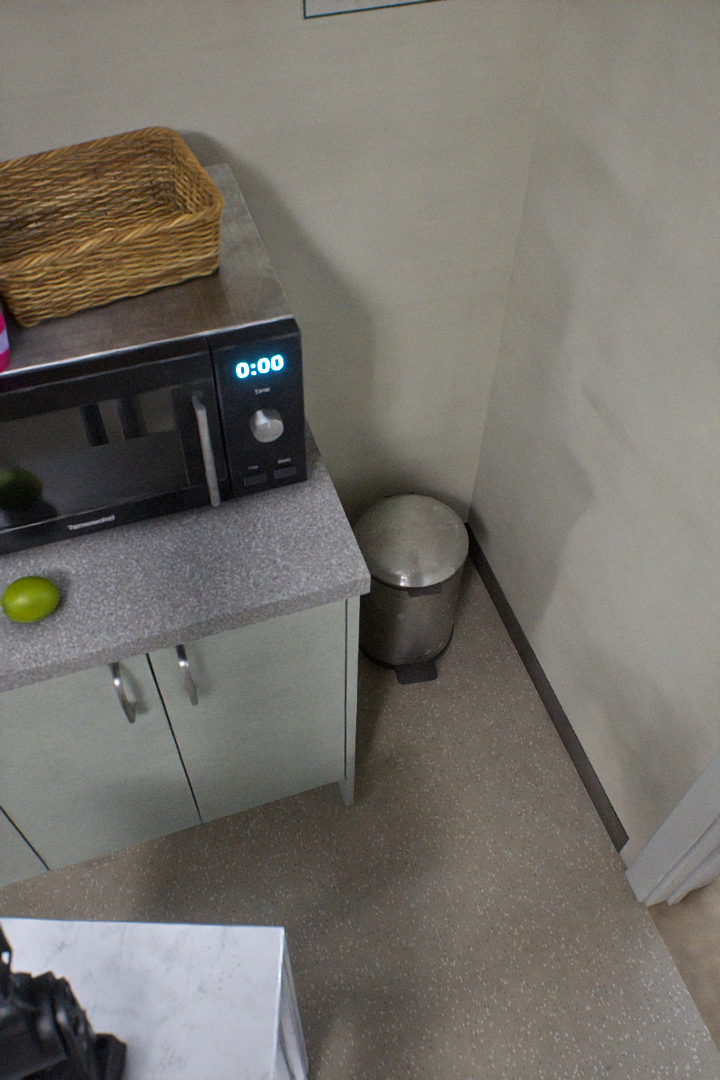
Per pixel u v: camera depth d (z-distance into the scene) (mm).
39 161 1154
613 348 1457
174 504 1264
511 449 1957
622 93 1271
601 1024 1728
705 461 1292
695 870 1712
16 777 1425
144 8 1193
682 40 1127
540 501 1877
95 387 1066
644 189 1276
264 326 1108
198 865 1897
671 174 1210
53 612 1196
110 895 1859
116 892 1862
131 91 1267
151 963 918
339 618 1374
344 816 1964
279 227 1509
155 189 1279
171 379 1094
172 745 1510
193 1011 893
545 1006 1745
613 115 1304
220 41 1255
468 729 2091
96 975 911
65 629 1181
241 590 1221
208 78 1288
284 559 1253
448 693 2146
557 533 1835
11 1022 697
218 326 1104
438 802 1986
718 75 1081
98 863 1897
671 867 1688
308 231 1532
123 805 1622
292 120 1375
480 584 2335
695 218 1185
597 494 1630
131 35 1213
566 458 1714
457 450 2113
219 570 1240
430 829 1950
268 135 1381
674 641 1495
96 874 1884
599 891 1876
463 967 1785
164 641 1198
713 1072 1682
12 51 1181
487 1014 1736
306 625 1359
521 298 1733
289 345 1113
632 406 1444
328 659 1458
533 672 2144
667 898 1856
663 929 1833
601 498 1619
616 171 1331
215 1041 877
